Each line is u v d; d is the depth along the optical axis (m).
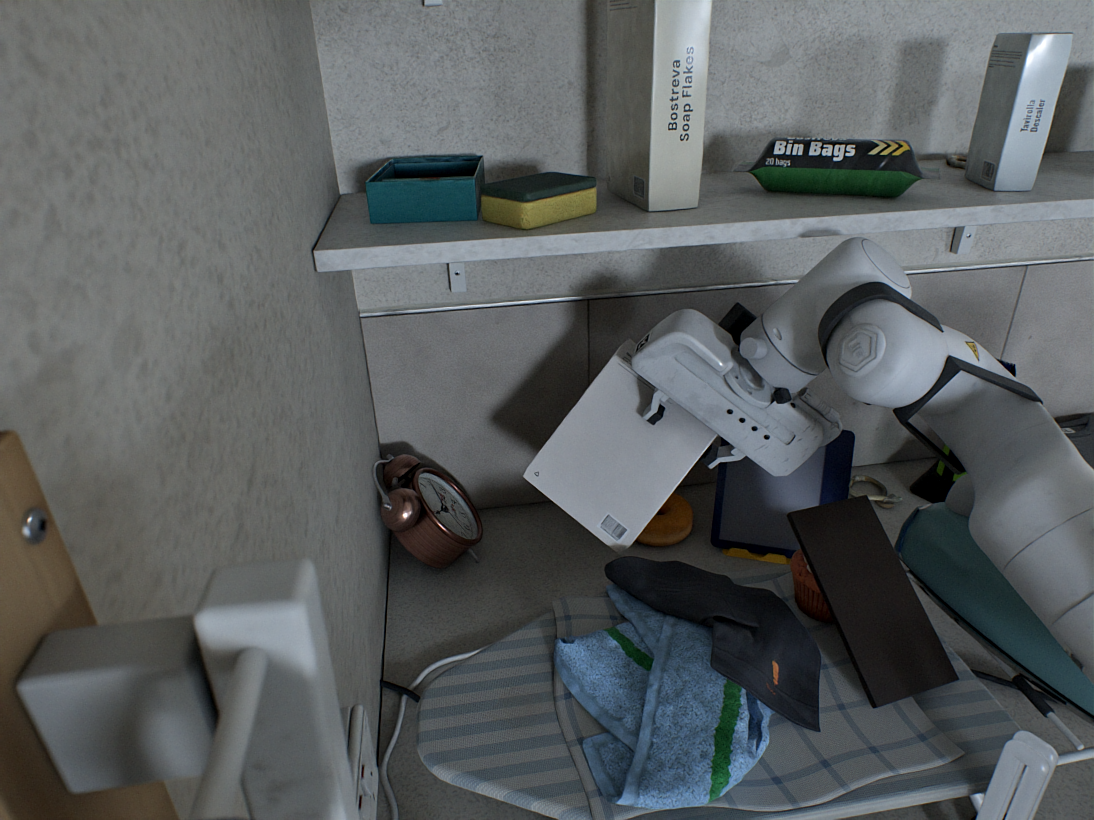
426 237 0.624
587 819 0.536
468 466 0.990
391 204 0.665
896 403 0.561
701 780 0.531
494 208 0.652
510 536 0.970
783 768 0.564
